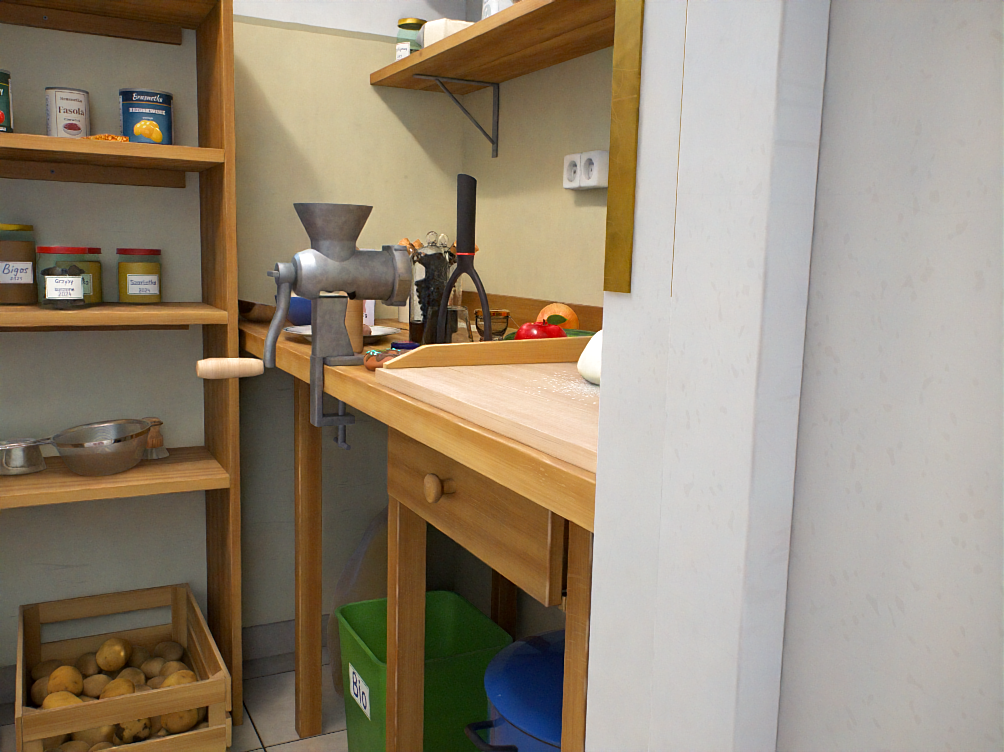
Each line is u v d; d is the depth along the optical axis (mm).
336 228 1272
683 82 180
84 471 1738
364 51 2098
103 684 1815
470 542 1016
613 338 225
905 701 153
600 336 1043
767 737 178
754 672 174
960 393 141
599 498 233
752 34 163
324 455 2187
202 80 1883
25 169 1810
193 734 1591
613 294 224
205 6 1736
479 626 1706
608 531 230
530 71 1905
